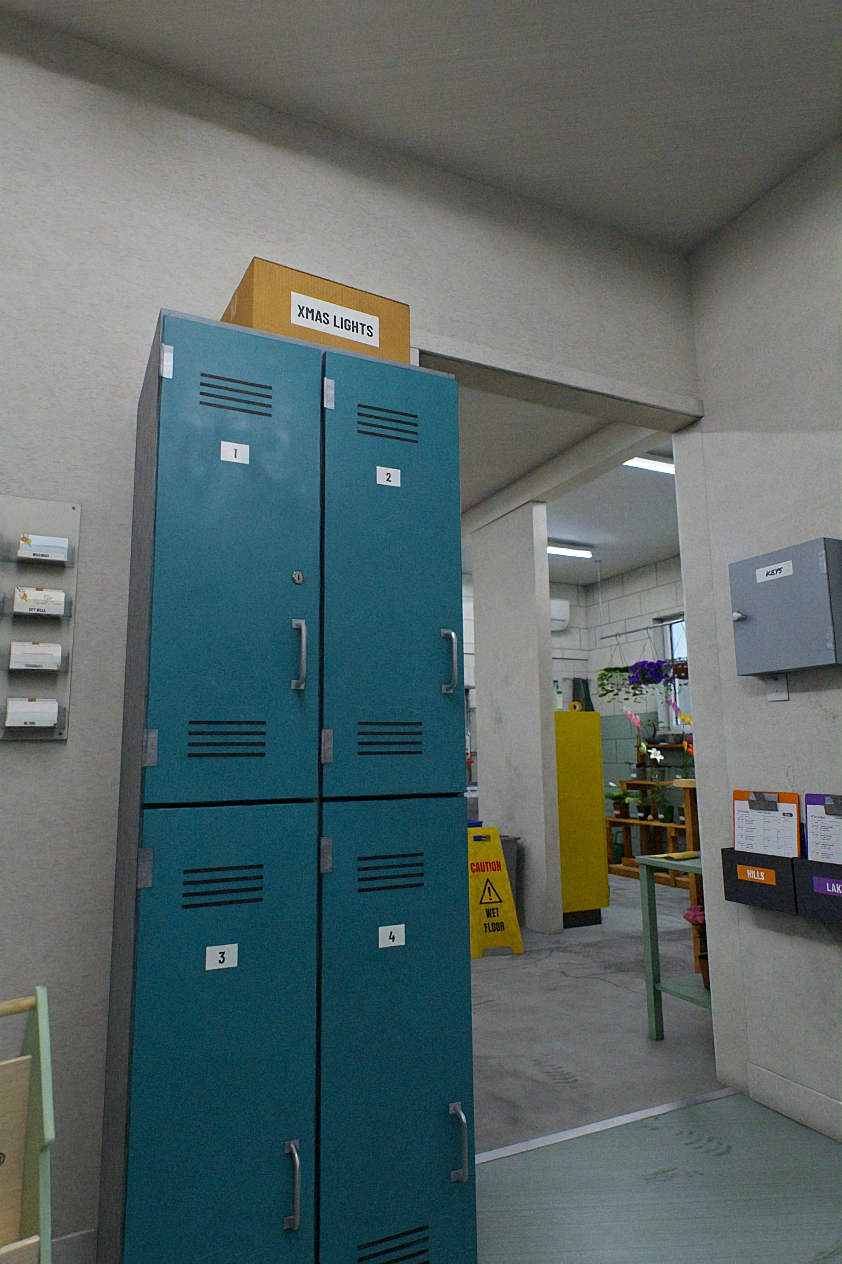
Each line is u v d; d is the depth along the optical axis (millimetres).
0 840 1516
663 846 6631
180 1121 1174
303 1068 1263
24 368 1665
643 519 5631
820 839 2055
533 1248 1560
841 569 2041
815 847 2064
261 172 1984
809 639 2048
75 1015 1527
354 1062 1301
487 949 3944
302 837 1319
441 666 1484
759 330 2353
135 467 1702
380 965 1345
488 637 5015
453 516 1547
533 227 2359
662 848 6622
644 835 6561
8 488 1616
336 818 1350
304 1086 1260
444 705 1475
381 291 2088
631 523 5725
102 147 1813
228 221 1924
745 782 2305
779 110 2053
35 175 1737
